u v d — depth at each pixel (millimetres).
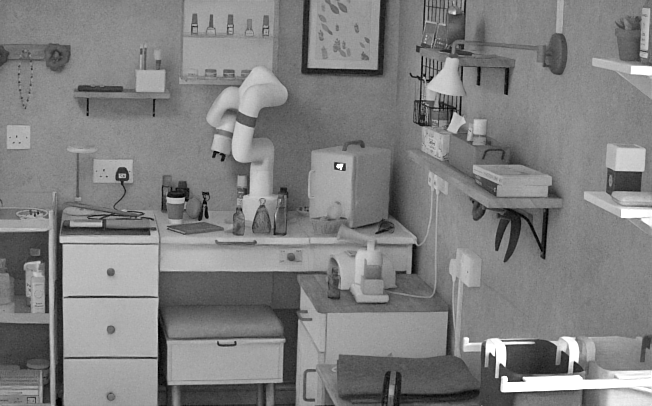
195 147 4828
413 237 4495
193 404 4975
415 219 4616
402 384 3729
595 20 2946
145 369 4420
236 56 4794
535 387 2367
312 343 4162
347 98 4894
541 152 3313
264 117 4853
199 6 4740
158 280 4396
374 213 4686
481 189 3242
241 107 4485
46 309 4573
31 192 4752
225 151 4684
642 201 2443
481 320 3816
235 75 4805
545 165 3283
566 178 3133
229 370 4509
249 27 4679
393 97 4923
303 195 4927
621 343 2652
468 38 3970
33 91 4692
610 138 2860
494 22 3709
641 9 2688
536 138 3352
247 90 4470
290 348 5019
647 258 2657
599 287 2916
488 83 3767
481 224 3828
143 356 4411
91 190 4788
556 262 3197
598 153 2930
